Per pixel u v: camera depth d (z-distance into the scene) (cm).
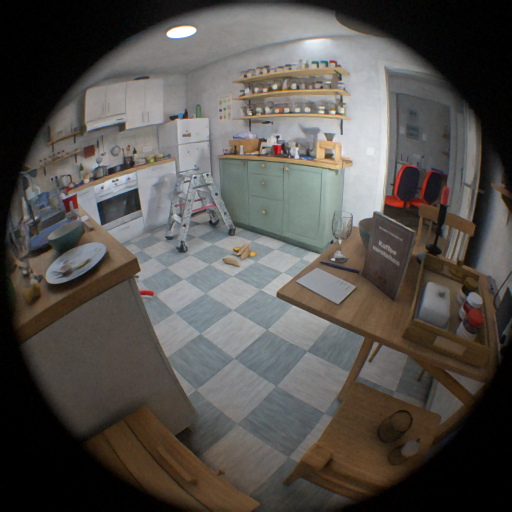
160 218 302.3
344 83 171.5
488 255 78.0
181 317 161.3
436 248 72.1
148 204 280.2
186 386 112.9
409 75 198.4
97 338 44.1
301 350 136.3
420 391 97.0
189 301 176.9
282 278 202.3
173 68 240.4
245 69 226.3
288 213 235.1
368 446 46.4
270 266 218.8
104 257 49.3
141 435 45.6
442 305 46.9
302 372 122.2
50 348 32.7
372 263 66.3
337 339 142.0
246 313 166.1
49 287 37.5
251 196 255.9
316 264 78.1
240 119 257.5
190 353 133.8
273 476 69.1
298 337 145.6
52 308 32.9
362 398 62.3
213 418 96.9
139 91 219.9
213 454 78.7
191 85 290.5
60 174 200.8
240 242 261.9
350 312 57.7
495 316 42.4
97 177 219.4
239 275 207.1
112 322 47.1
